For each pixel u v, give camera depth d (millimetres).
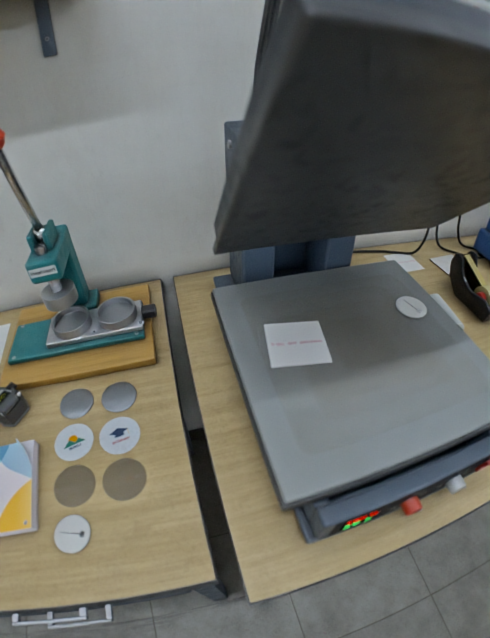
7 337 679
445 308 674
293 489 340
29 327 660
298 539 408
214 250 451
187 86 563
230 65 557
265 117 167
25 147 541
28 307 755
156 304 760
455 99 162
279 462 364
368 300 570
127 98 547
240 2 480
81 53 468
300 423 400
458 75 139
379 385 440
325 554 392
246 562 386
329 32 109
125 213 699
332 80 141
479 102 165
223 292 583
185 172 679
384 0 112
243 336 507
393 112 175
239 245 441
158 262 804
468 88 151
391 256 915
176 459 494
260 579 370
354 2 102
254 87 186
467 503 427
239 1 479
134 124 583
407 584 935
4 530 374
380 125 189
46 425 525
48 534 394
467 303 748
